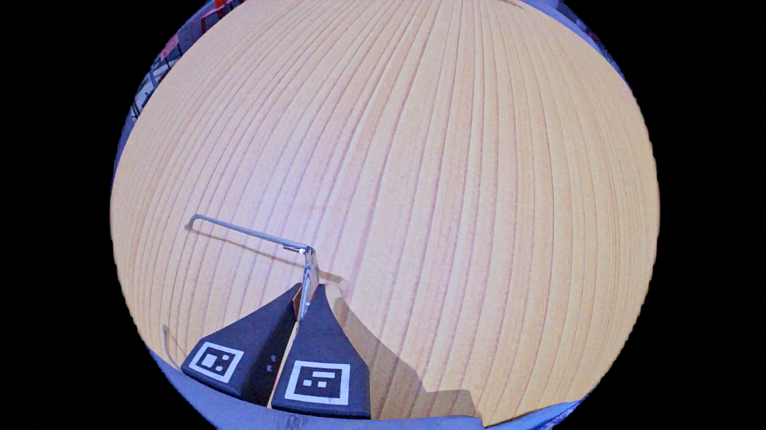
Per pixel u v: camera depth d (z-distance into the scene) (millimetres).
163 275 160
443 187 199
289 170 200
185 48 1309
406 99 232
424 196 196
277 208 188
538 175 208
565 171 213
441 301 168
